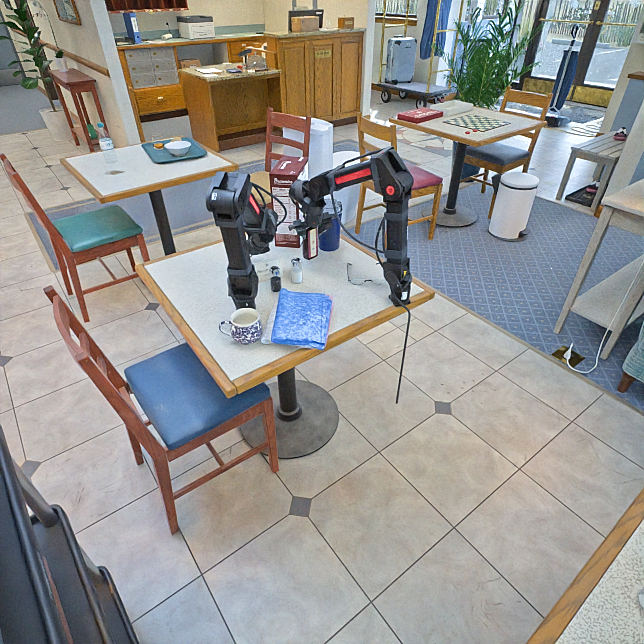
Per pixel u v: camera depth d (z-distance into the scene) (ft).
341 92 18.253
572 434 6.175
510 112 11.539
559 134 17.964
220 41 19.870
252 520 5.223
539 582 4.667
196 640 4.277
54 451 6.008
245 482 5.619
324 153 9.501
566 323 8.156
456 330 8.015
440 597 4.560
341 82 18.015
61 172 14.778
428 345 7.692
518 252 10.274
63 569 3.221
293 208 5.114
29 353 7.595
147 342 7.805
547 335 7.886
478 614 4.436
